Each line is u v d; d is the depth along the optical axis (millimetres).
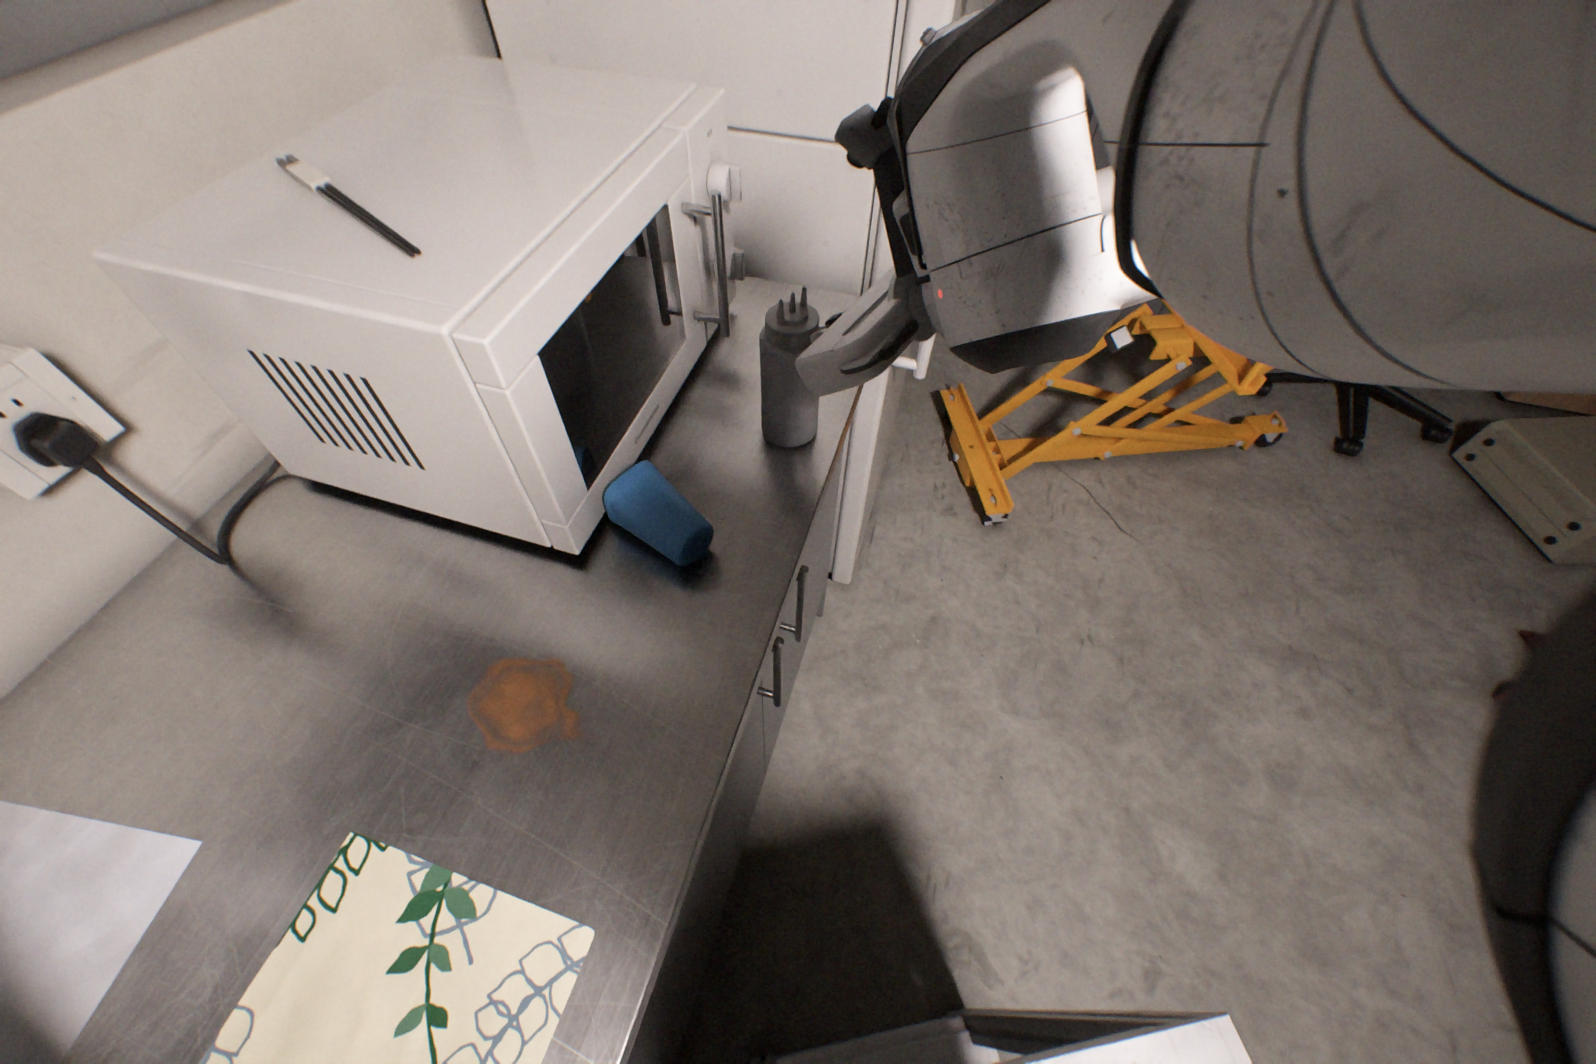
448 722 539
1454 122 96
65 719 542
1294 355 153
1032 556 1730
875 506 1838
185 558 642
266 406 588
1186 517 1808
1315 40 118
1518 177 92
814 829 1321
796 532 657
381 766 517
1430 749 1413
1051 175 318
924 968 1177
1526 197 92
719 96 676
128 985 430
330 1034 414
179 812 497
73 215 523
